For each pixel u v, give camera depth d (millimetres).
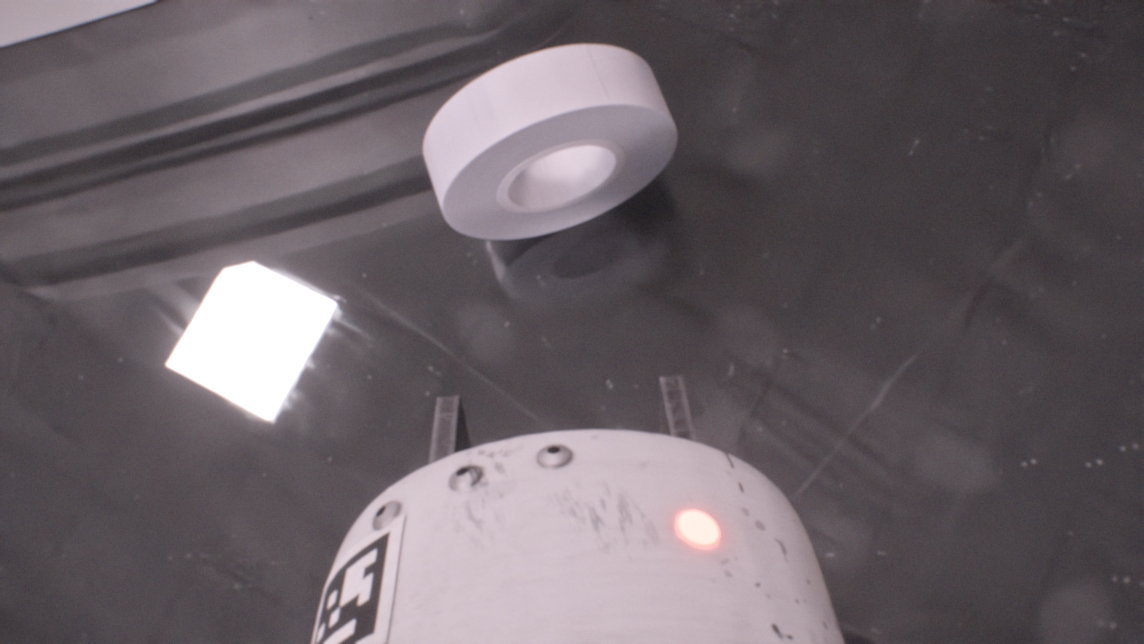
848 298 285
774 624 107
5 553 301
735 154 302
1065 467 264
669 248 297
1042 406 269
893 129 297
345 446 295
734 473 128
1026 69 296
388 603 110
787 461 275
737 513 120
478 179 241
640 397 286
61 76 346
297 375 303
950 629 257
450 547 113
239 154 327
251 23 341
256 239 318
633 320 292
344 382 300
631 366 289
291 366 304
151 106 338
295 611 283
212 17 344
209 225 322
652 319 292
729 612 105
